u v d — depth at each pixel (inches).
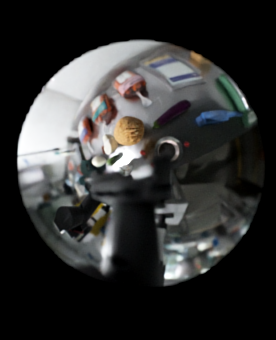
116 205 1.98
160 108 8.21
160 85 6.51
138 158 11.76
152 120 9.26
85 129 12.32
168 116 7.12
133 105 9.34
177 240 21.82
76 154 21.36
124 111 10.19
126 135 7.12
